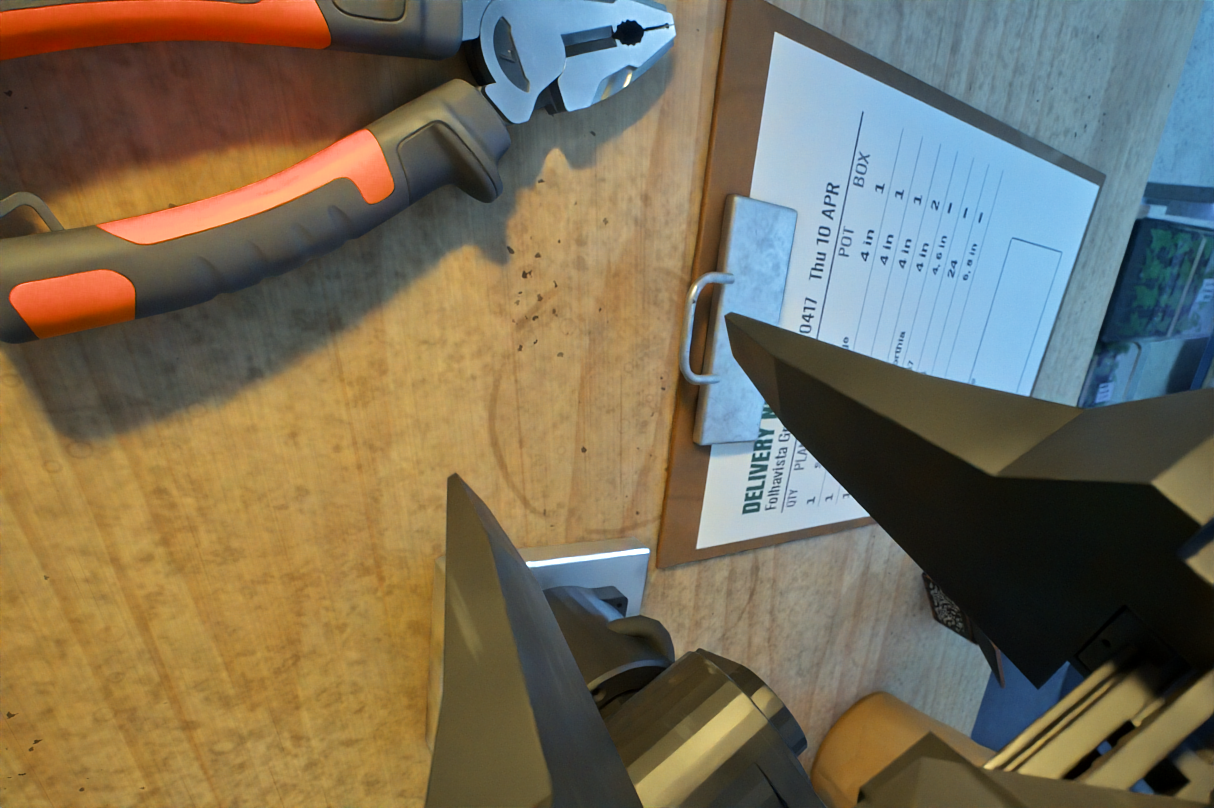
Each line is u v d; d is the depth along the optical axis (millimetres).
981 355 423
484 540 95
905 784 66
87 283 142
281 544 212
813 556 401
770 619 398
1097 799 63
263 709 229
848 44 269
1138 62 411
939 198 338
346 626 236
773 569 381
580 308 244
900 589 487
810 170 280
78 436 171
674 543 318
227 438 192
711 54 238
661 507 308
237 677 219
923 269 353
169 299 153
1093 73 386
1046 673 110
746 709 185
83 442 173
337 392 205
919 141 314
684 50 231
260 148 172
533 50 189
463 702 80
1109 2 370
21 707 186
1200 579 68
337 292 195
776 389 115
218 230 154
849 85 276
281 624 222
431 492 236
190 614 204
